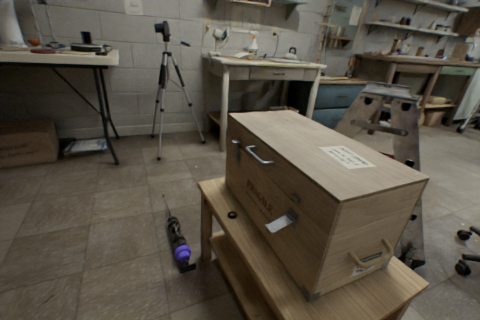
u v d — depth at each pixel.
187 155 2.069
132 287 0.981
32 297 0.913
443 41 3.580
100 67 1.528
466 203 1.759
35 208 1.340
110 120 2.122
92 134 2.206
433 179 2.054
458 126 3.389
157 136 2.380
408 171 0.560
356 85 2.663
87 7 1.826
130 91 2.190
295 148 0.625
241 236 0.729
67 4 1.774
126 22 1.961
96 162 1.838
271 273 0.622
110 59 1.483
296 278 0.593
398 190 0.507
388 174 0.538
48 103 1.984
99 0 1.836
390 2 2.905
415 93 3.842
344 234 0.491
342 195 0.447
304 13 2.532
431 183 1.987
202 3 2.119
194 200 1.523
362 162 0.582
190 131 2.574
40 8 1.727
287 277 0.616
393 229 0.582
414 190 0.539
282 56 2.643
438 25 3.259
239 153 0.814
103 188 1.555
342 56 2.964
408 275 0.653
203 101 2.504
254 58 2.084
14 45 1.404
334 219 0.452
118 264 1.070
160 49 2.142
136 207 1.418
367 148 0.667
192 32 2.185
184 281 1.024
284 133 0.719
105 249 1.135
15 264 1.028
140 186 1.608
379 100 0.991
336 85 2.549
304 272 0.560
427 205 1.693
